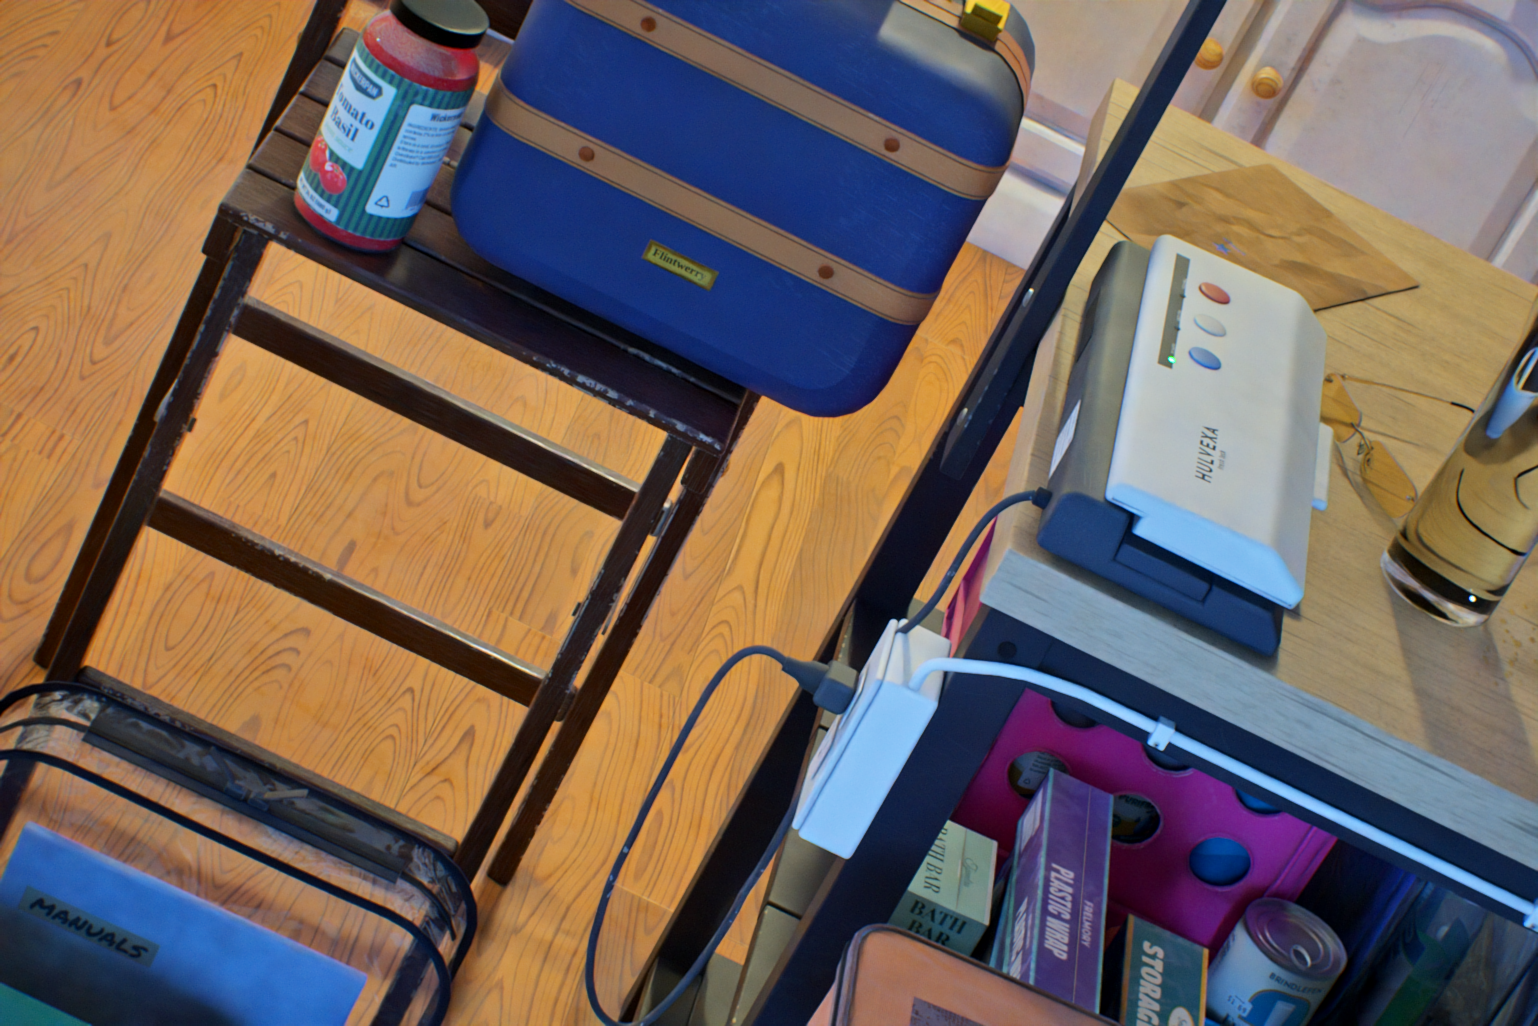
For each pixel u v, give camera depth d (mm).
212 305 2798
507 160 2748
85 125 4020
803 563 3942
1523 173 4563
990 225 4679
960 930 2565
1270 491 2258
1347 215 2808
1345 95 4548
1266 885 2732
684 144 2723
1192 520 2200
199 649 3398
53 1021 2631
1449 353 2692
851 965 2189
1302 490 2302
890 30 2693
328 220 2750
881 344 2774
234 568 3515
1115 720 2277
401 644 3243
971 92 2688
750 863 3126
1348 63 4529
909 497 2954
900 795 2312
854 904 2352
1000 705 2274
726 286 2768
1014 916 2573
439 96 2702
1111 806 2656
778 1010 2396
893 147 2698
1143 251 2494
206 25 4303
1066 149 4627
